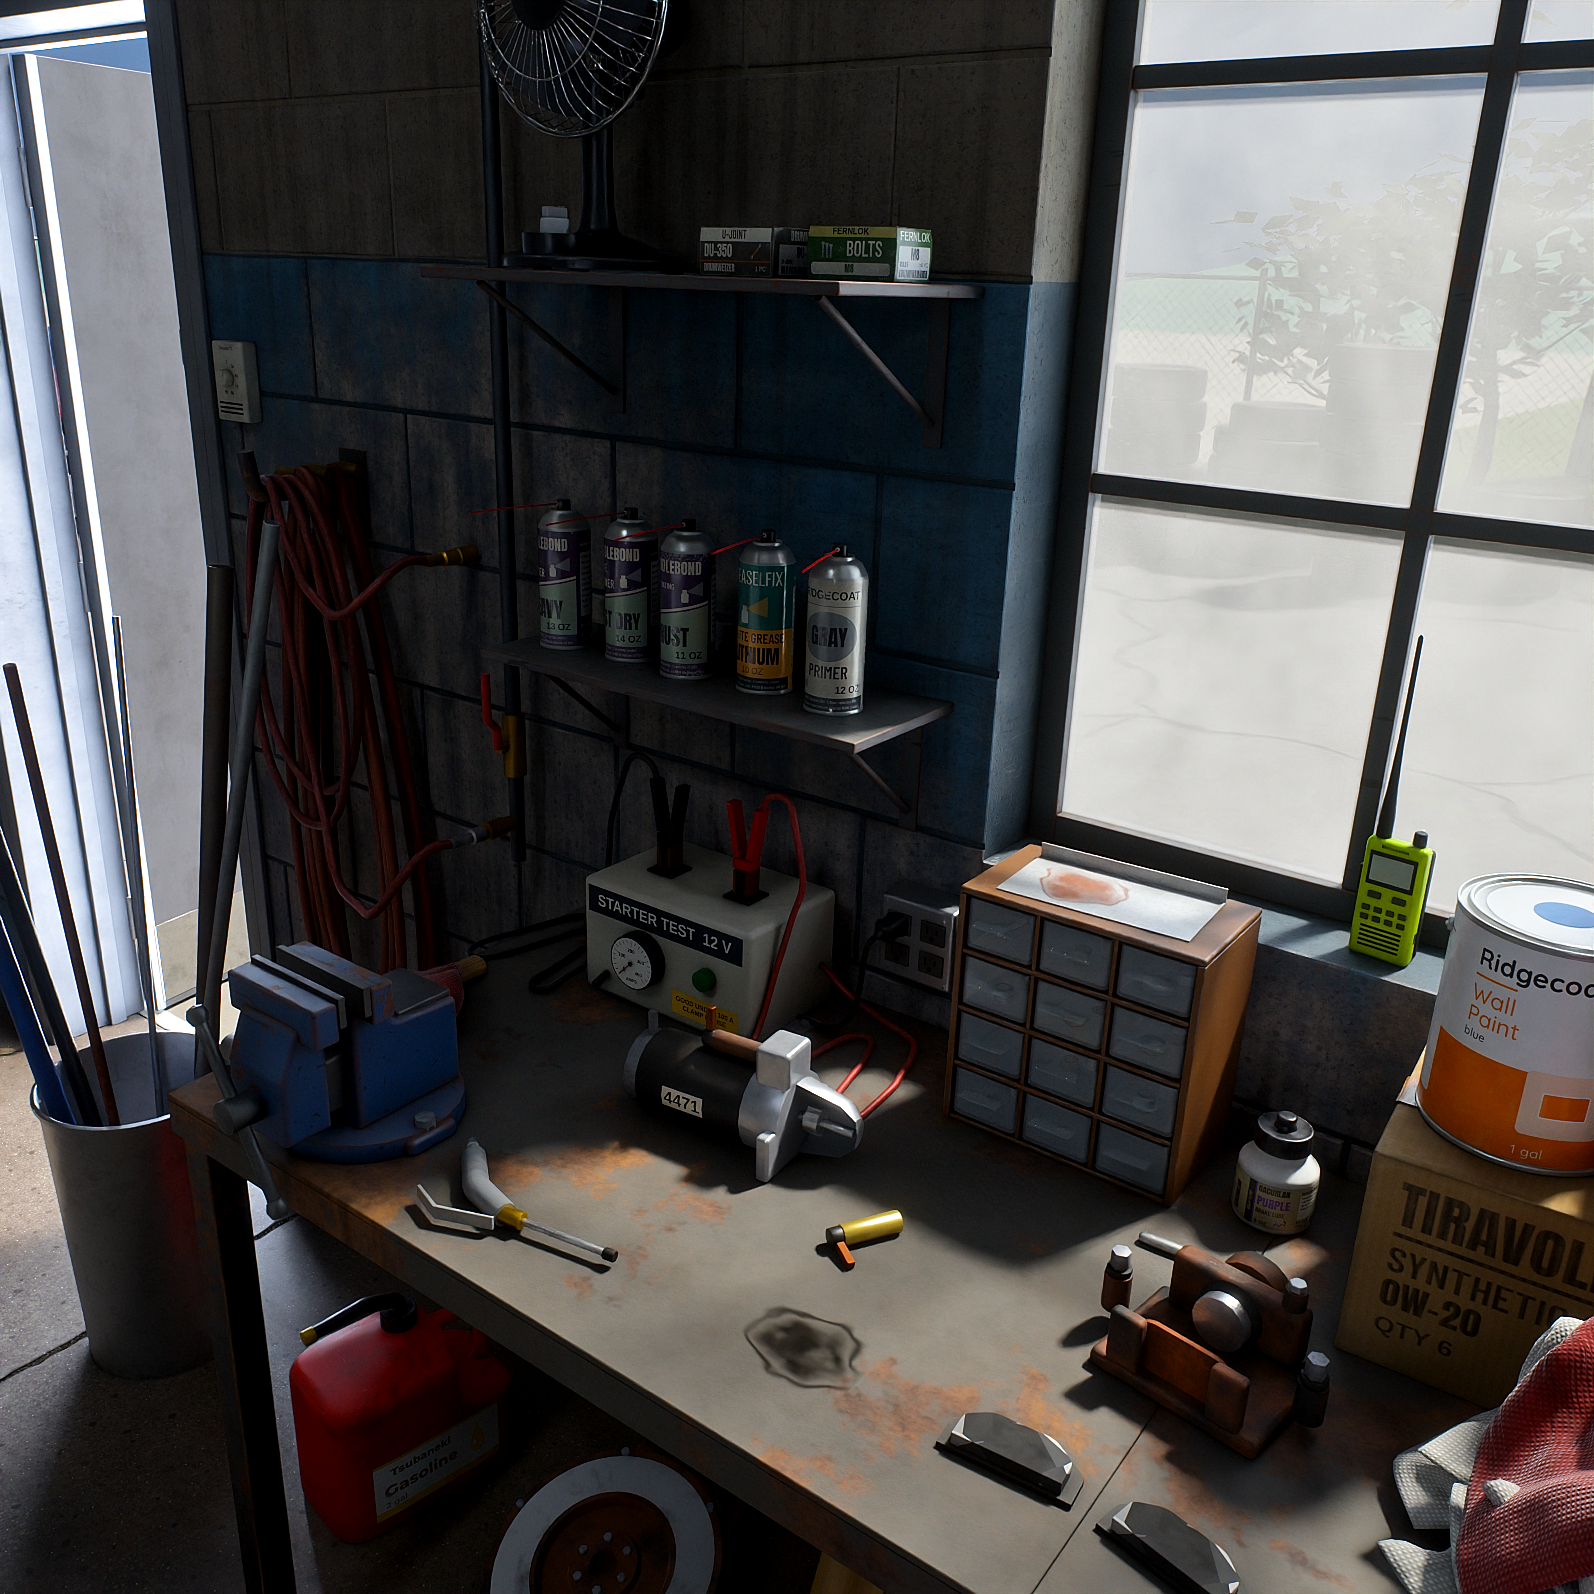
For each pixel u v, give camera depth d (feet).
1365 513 4.526
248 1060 4.456
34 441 9.622
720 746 5.950
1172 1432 3.636
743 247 4.592
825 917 5.565
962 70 4.556
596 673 5.402
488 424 6.297
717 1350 3.859
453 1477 6.946
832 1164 4.686
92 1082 7.755
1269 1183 4.354
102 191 9.544
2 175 9.128
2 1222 8.822
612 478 5.937
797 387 5.249
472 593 6.636
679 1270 4.163
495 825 6.459
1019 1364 3.847
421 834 7.140
